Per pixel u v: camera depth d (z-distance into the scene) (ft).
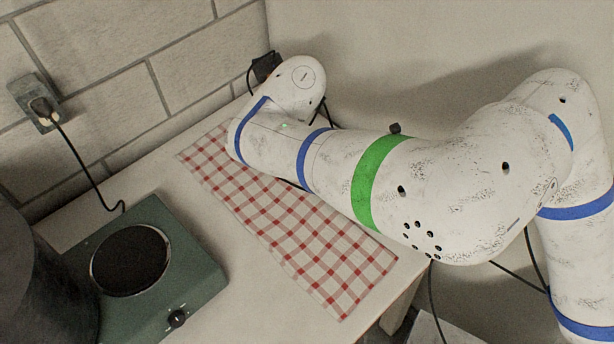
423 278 4.681
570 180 1.729
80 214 3.573
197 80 3.915
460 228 1.362
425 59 2.893
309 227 3.435
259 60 3.091
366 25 3.124
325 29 3.497
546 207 1.847
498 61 2.497
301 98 2.582
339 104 3.964
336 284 3.153
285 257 3.285
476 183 1.378
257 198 3.609
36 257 2.176
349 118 3.973
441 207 1.387
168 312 2.855
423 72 2.973
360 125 3.905
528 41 2.299
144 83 3.536
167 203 3.614
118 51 3.219
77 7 2.846
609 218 1.821
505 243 1.414
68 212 3.588
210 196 3.644
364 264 3.239
